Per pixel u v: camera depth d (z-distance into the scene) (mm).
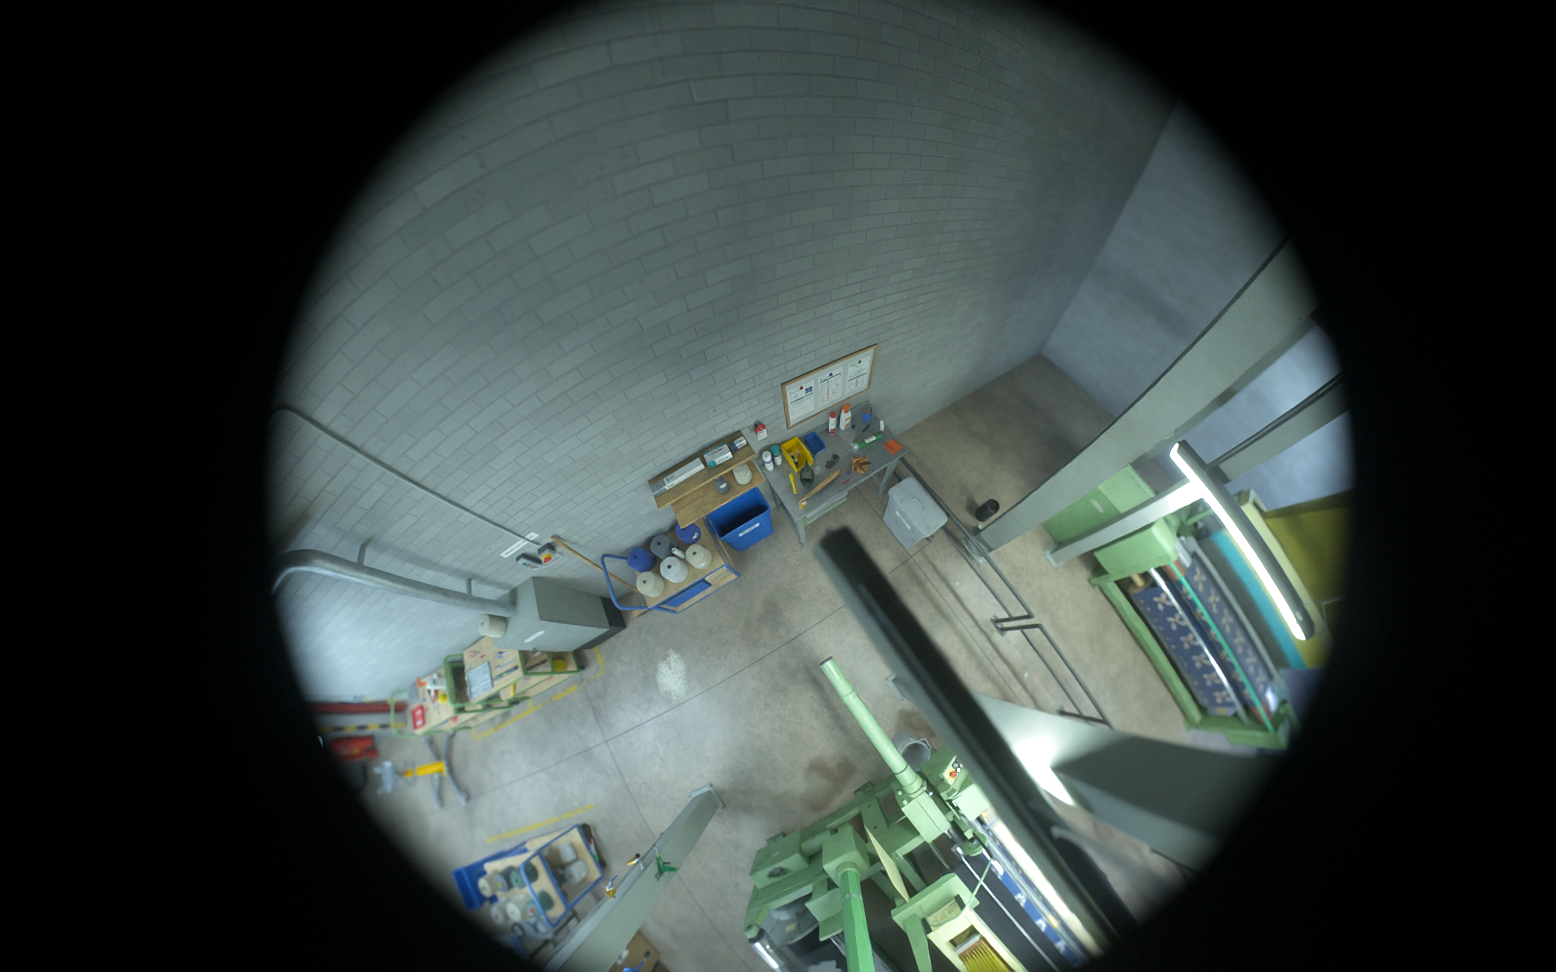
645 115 491
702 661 2466
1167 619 1836
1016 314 2789
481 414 859
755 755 2080
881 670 2396
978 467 3316
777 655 2491
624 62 342
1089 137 1066
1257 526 1128
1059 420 3655
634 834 1659
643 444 1558
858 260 1366
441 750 1718
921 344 2312
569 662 2237
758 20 361
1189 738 1571
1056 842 364
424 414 682
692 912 1312
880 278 1539
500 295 643
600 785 1858
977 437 3521
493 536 1278
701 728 2183
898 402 2906
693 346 1291
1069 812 1551
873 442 2443
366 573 657
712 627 2612
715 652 2506
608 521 1836
